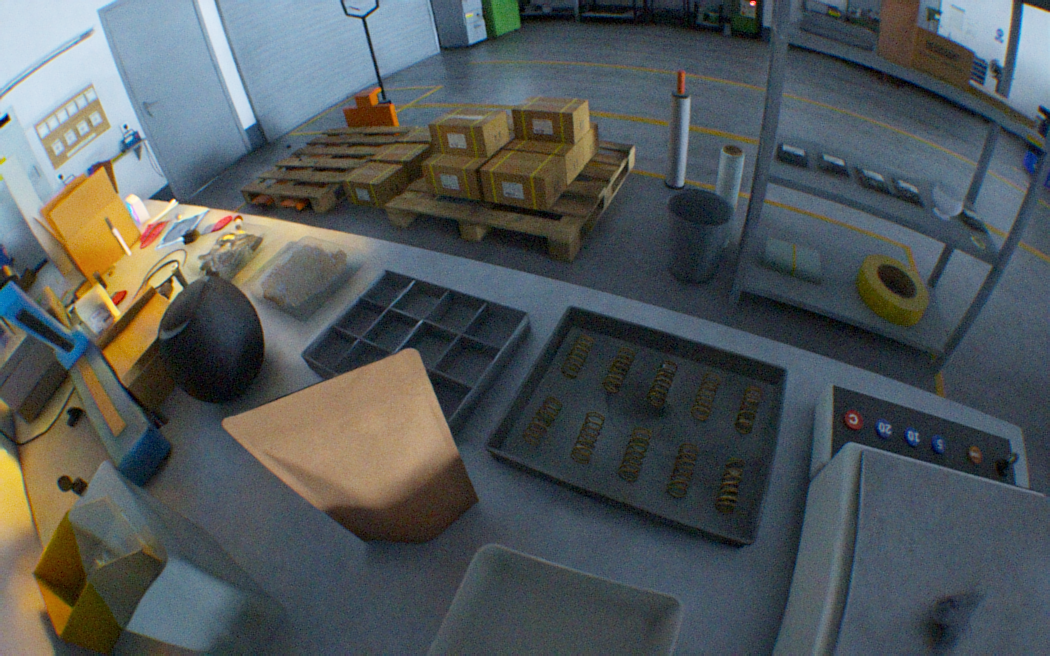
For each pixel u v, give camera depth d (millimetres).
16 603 219
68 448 504
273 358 578
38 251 2093
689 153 2481
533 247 1983
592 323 526
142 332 571
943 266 1253
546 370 504
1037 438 850
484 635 320
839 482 276
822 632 200
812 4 4324
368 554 382
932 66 684
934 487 226
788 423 411
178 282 778
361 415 267
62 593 299
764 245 1637
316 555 384
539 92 3540
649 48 4614
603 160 2223
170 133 2926
